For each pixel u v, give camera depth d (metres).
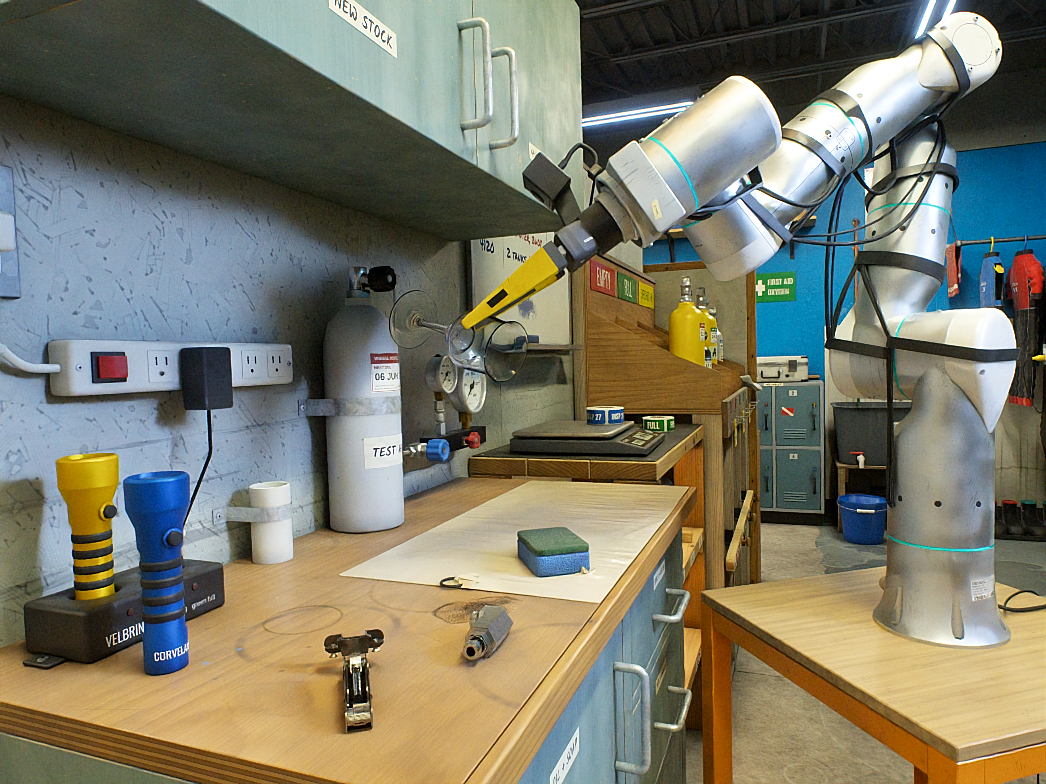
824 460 4.868
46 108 0.658
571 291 2.226
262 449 0.922
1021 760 0.666
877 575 1.138
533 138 1.069
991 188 4.418
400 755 0.427
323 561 0.856
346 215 1.101
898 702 0.725
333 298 1.068
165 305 0.781
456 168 0.895
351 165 0.869
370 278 1.000
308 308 1.013
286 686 0.523
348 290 1.016
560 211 0.769
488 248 1.587
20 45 0.529
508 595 0.713
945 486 0.861
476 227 1.290
